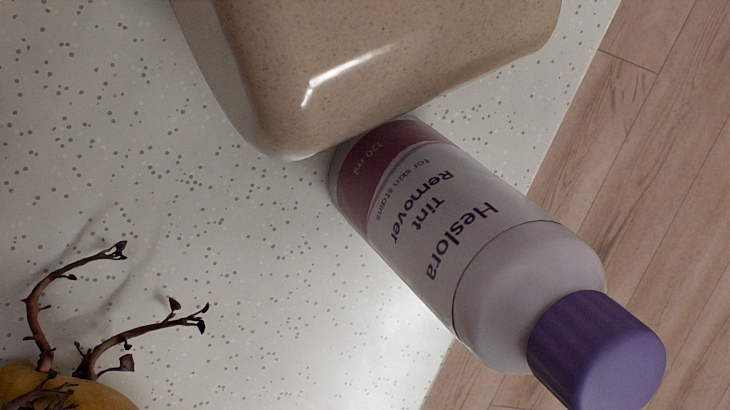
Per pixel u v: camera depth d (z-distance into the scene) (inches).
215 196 12.02
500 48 9.30
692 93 63.26
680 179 66.16
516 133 13.59
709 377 77.05
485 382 66.47
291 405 13.95
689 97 63.30
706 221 69.10
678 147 64.80
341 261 13.25
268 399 13.72
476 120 13.21
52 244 11.38
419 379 14.80
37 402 10.38
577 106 59.63
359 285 13.55
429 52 8.78
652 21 59.31
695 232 69.09
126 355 11.95
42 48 10.39
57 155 10.95
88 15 10.45
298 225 12.71
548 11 9.22
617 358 8.57
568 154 60.96
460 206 10.26
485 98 13.12
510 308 9.33
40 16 10.25
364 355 14.13
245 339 13.12
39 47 10.37
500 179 10.90
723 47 62.70
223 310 12.77
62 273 11.46
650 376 8.87
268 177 12.22
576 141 60.79
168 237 11.98
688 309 72.38
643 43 59.74
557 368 8.81
